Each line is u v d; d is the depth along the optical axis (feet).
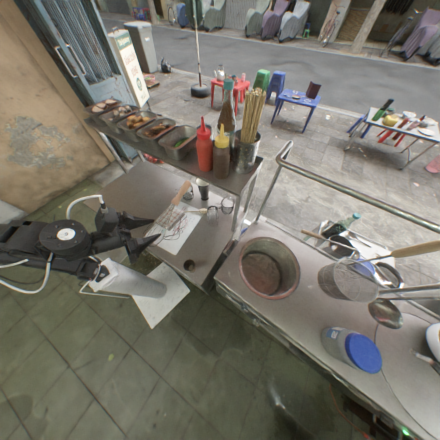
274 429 3.014
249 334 3.819
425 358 1.750
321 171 7.209
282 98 8.250
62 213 5.649
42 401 3.154
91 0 4.148
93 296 4.205
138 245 1.220
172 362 3.513
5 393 3.202
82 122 5.701
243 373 3.437
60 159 5.640
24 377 3.335
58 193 6.051
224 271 2.309
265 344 3.720
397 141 8.745
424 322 2.006
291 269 2.514
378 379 1.707
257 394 3.266
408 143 8.654
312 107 7.905
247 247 2.589
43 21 3.650
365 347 1.501
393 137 8.825
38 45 4.182
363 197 1.051
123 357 3.542
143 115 2.322
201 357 3.569
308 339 1.887
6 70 3.950
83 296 4.200
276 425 3.042
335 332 1.726
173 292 4.258
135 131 2.077
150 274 4.505
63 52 4.070
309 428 3.030
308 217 5.779
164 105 10.641
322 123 9.712
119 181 3.283
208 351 3.629
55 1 4.008
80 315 3.964
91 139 6.177
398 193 6.531
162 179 3.342
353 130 9.321
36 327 3.810
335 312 2.049
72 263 1.684
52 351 3.574
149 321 3.887
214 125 9.305
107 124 2.247
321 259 2.440
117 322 3.900
